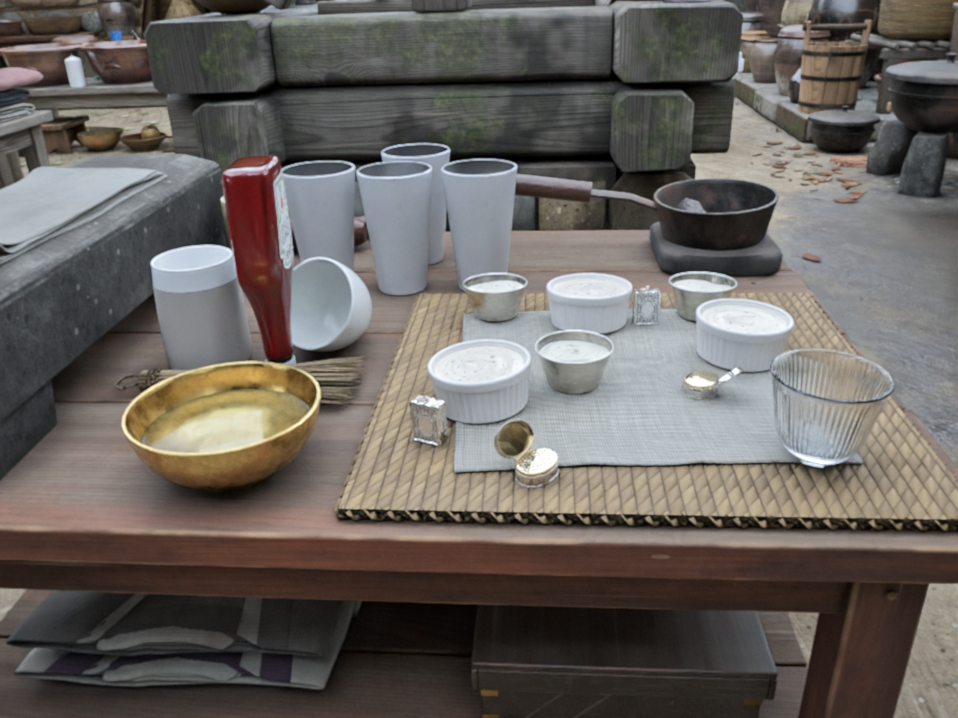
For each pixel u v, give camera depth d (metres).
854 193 2.945
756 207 1.088
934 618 1.055
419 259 0.986
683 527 0.573
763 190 1.075
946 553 0.544
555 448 0.647
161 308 0.779
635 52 1.309
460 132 1.446
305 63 1.414
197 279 0.762
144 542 0.593
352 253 1.018
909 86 2.867
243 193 0.699
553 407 0.711
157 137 4.113
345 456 0.672
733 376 0.697
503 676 0.753
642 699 0.763
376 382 0.791
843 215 2.715
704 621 0.788
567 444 0.653
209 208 1.061
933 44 3.596
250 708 0.826
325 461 0.666
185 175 1.017
